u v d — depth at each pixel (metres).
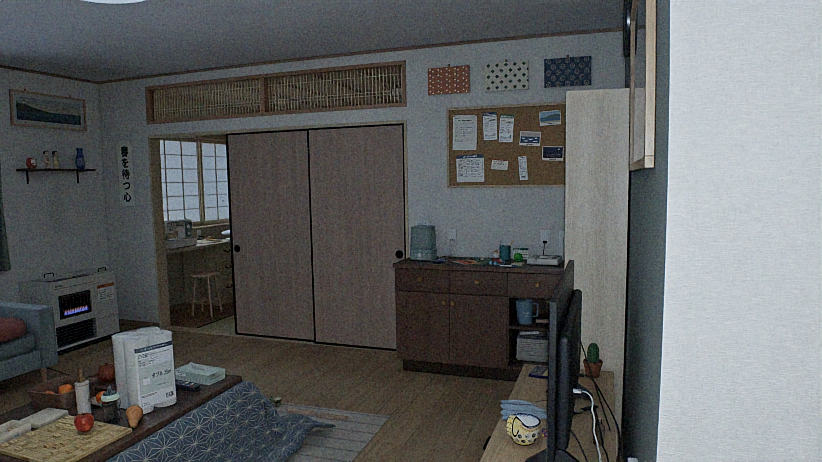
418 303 3.939
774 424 1.004
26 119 4.611
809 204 0.951
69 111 5.003
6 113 4.454
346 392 3.678
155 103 5.174
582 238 2.702
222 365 4.248
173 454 2.235
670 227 1.032
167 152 6.306
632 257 2.347
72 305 4.645
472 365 3.852
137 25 3.462
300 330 4.870
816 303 0.962
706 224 1.011
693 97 0.997
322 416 3.270
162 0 3.003
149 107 5.130
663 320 1.053
